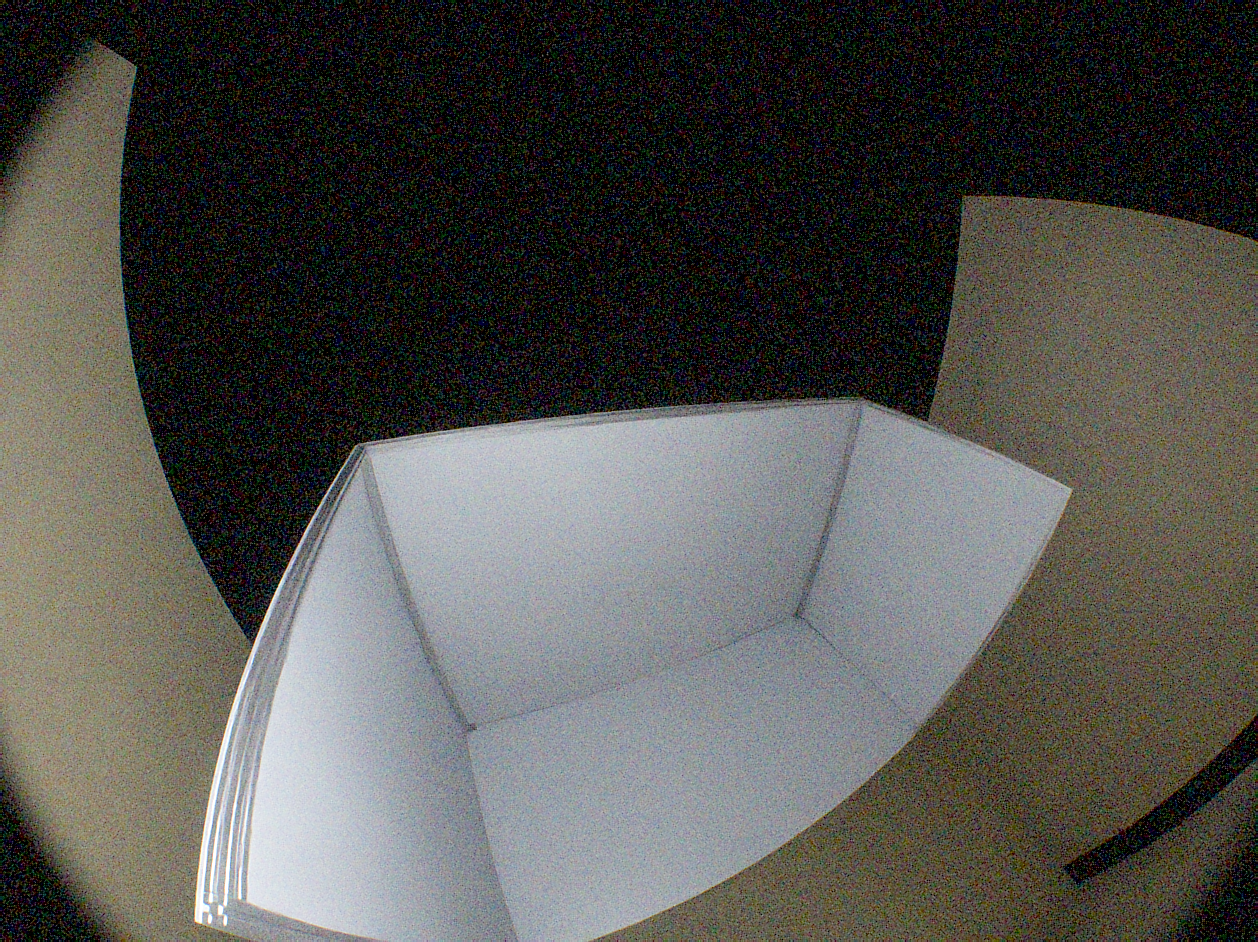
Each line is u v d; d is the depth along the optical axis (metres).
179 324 0.418
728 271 0.894
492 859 0.699
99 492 0.291
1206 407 0.434
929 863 0.965
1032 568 0.720
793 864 1.113
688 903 0.995
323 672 0.329
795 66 0.630
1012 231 0.977
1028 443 1.136
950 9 0.262
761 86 0.686
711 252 0.855
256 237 0.444
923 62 0.452
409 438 0.680
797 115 0.754
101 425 0.298
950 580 0.979
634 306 0.844
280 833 0.145
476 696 1.039
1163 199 0.339
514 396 0.822
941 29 0.326
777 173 0.817
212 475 0.564
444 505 0.774
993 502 0.837
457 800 0.663
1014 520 0.780
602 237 0.746
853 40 0.466
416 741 0.569
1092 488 0.891
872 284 1.102
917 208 1.046
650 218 0.765
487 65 0.480
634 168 0.699
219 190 0.357
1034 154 0.585
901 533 1.142
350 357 0.637
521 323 0.761
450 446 0.732
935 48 0.389
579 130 0.619
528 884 0.657
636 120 0.646
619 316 0.840
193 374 0.473
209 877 0.062
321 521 0.403
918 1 0.280
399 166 0.519
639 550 1.064
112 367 0.315
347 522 0.530
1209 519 0.443
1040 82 0.314
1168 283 0.470
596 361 0.865
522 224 0.672
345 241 0.539
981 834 0.999
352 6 0.288
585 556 0.993
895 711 1.141
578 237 0.728
